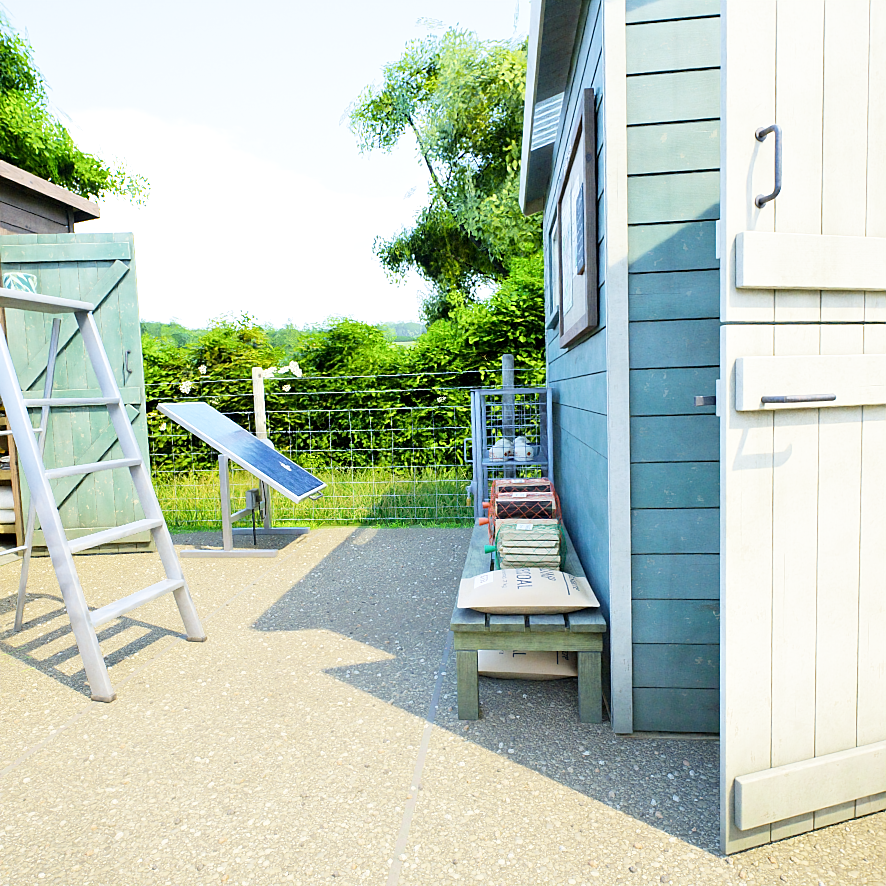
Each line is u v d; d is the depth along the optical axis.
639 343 1.550
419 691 1.923
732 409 1.135
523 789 1.434
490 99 7.641
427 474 5.175
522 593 1.723
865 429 1.227
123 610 2.056
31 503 2.460
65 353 3.697
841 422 1.209
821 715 1.243
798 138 1.137
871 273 1.178
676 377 1.548
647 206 1.521
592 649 1.695
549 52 2.310
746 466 1.152
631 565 1.597
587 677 1.697
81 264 3.659
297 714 1.808
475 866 1.206
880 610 1.269
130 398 3.708
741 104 1.098
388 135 10.886
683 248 1.521
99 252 3.638
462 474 5.362
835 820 1.272
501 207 7.608
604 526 1.753
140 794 1.463
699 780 1.445
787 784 1.201
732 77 1.089
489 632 1.722
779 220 1.137
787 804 1.204
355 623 2.517
